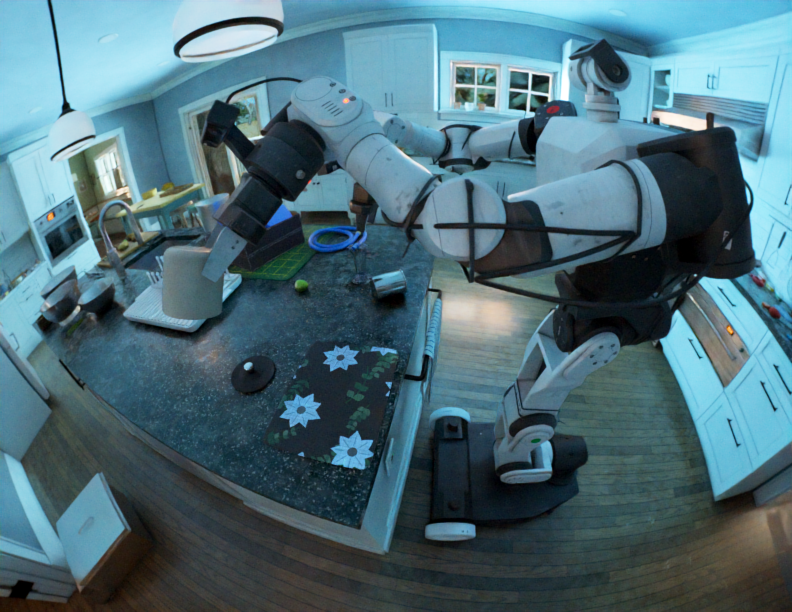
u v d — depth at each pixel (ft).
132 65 5.230
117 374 1.810
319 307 2.470
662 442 3.841
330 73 9.485
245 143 0.931
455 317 6.966
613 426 4.336
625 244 0.693
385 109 9.337
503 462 3.066
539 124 1.569
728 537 1.814
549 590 2.445
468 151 2.178
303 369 1.912
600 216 0.683
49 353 5.811
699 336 4.008
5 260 4.502
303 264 3.080
